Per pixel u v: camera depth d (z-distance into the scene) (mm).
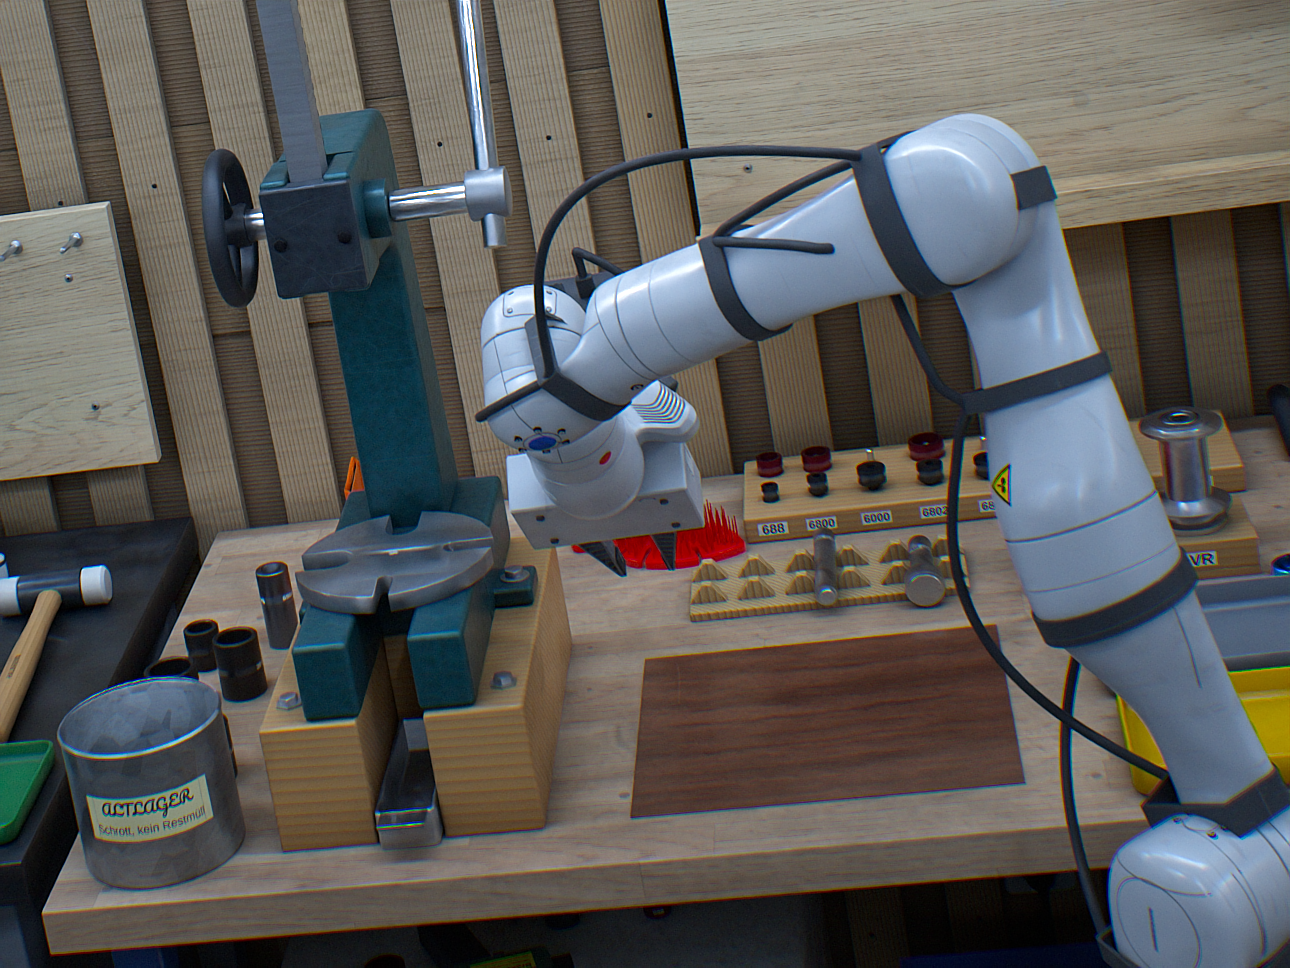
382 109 2633
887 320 2590
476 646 2084
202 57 2633
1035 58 2475
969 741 2065
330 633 2071
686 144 2596
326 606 2111
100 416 2693
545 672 2170
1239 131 2462
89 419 2696
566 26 2591
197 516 2744
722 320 1697
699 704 2200
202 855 2079
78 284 2665
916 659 2207
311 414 2700
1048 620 1612
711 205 2551
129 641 2472
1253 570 2245
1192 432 2242
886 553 2373
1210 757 1613
